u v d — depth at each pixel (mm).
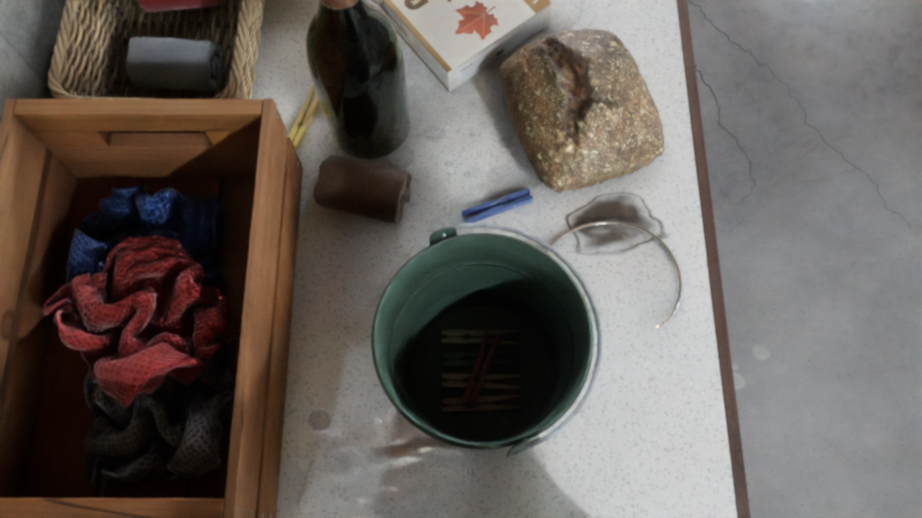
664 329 811
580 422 782
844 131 1868
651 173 868
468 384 762
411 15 888
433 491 762
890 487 1608
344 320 817
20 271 752
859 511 1594
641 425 780
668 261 835
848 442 1637
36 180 780
